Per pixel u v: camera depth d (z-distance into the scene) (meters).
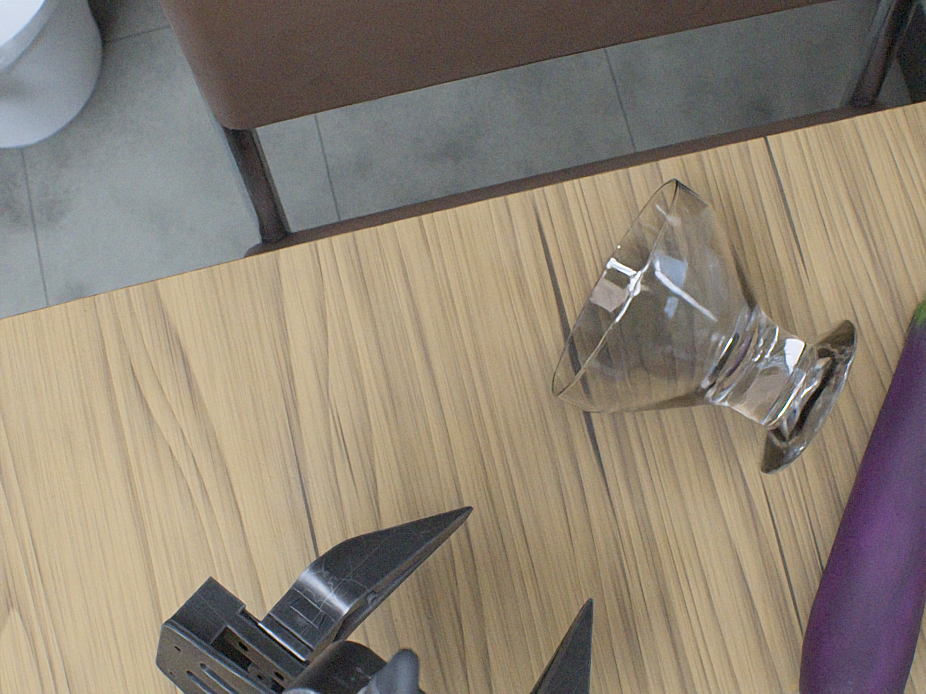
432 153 1.417
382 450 0.616
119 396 0.620
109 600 0.603
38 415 0.619
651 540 0.609
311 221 1.403
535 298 0.630
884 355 0.625
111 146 1.418
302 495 0.612
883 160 0.643
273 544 0.608
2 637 0.599
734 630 0.602
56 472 0.614
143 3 1.449
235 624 0.442
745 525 0.610
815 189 0.640
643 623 0.602
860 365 0.624
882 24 0.830
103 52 1.439
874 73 0.877
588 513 0.611
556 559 0.607
